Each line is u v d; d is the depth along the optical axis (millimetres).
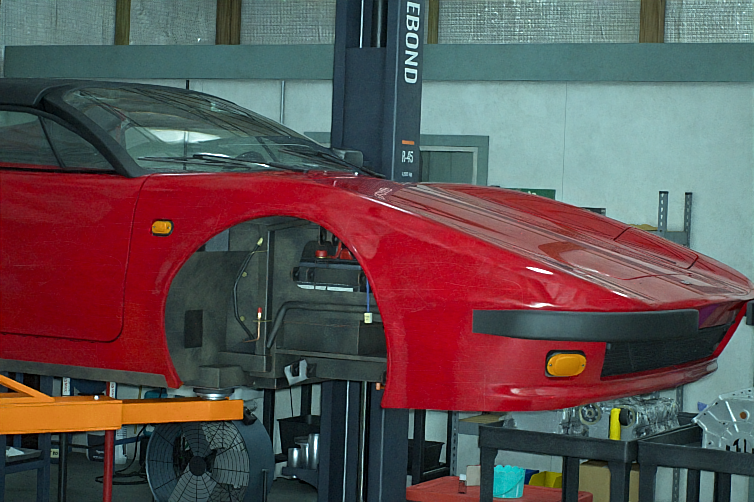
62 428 4980
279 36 14354
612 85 10057
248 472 8777
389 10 7257
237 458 8936
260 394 10750
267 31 14408
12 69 11978
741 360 9729
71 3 12802
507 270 4636
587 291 4620
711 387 9808
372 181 5656
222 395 5253
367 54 7330
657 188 9940
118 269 5100
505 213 5722
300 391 11015
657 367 5131
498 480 8358
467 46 10425
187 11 14072
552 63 10180
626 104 10019
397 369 4749
